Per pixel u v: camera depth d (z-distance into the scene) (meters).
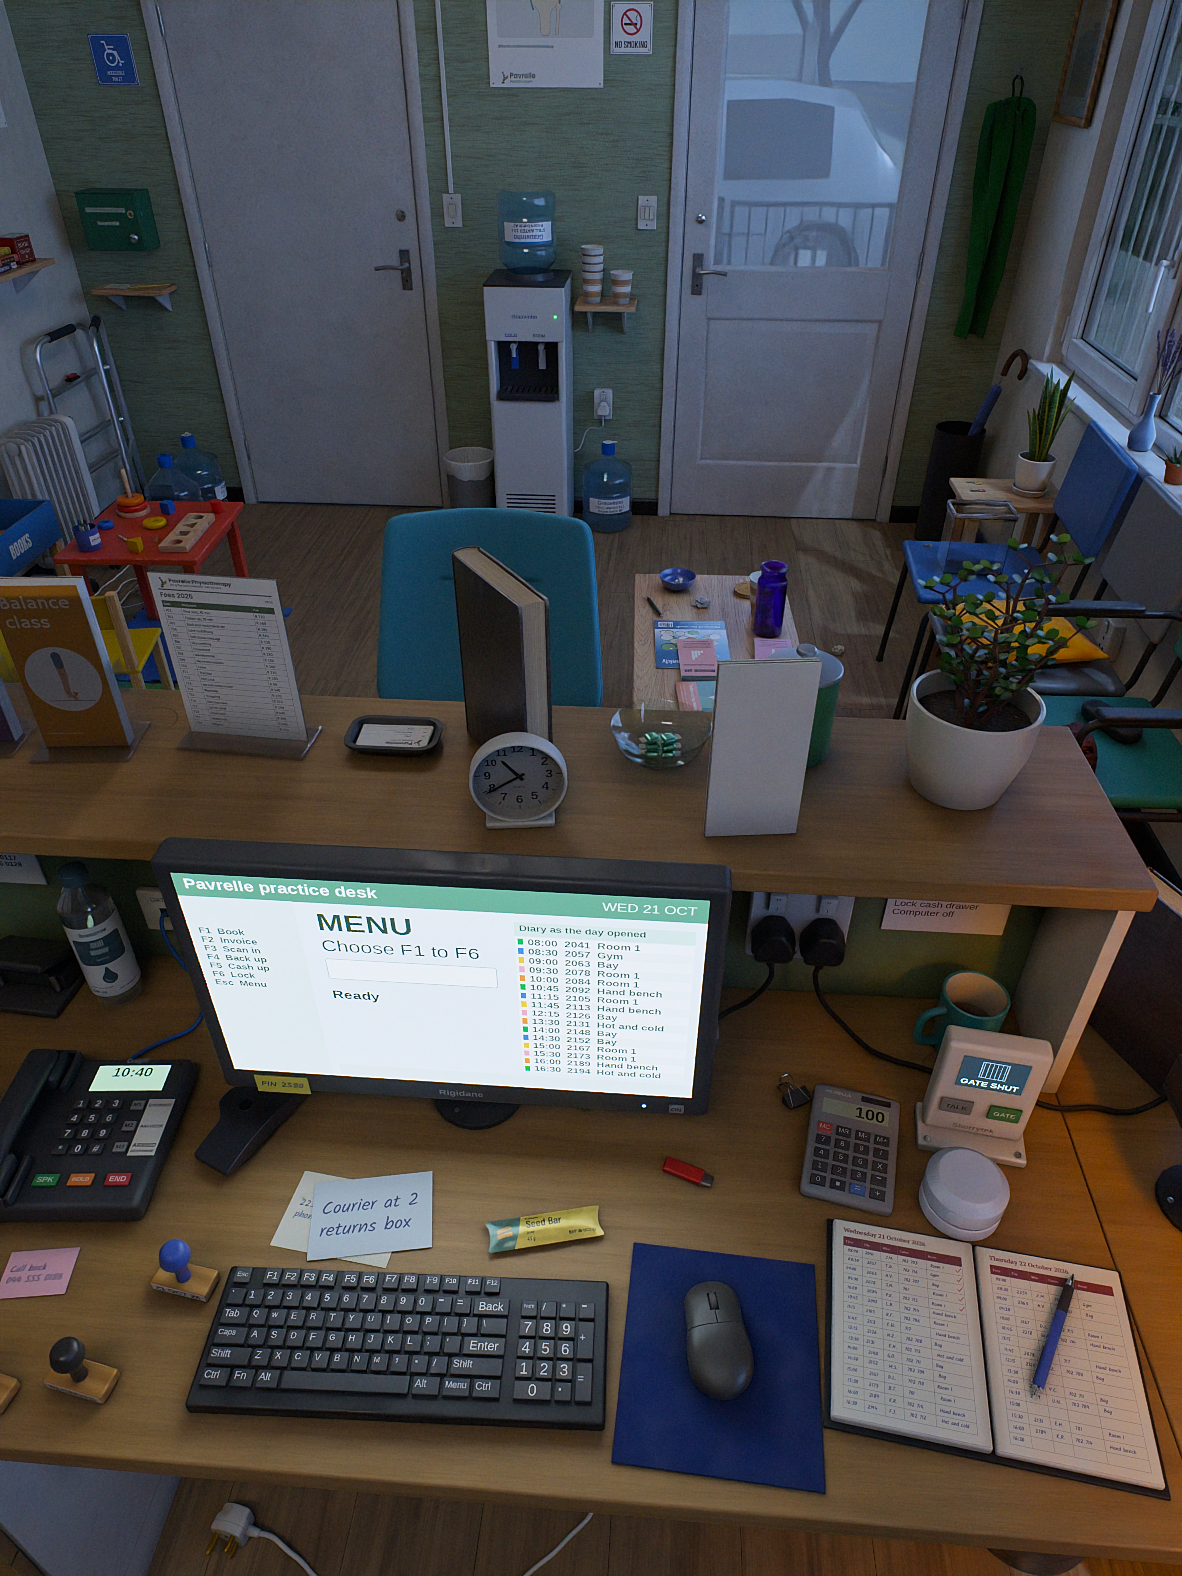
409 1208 1.109
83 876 1.236
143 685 3.047
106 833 1.094
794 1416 0.942
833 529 4.554
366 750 1.192
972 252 3.870
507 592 1.041
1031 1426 0.927
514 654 1.053
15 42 3.789
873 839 1.087
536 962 0.977
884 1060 1.273
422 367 4.380
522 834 1.093
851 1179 1.125
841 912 1.225
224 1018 1.063
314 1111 1.212
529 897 0.926
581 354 4.298
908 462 4.464
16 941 1.354
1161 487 2.562
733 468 4.539
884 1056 1.271
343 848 0.949
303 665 3.564
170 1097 1.186
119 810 1.127
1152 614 2.337
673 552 4.349
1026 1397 0.946
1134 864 1.055
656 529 4.552
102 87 3.854
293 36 3.715
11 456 3.687
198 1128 1.193
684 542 4.436
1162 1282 1.046
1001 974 1.320
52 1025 1.317
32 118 3.914
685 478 4.582
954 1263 1.047
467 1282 1.024
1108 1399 0.945
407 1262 1.063
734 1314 0.983
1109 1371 0.965
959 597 1.073
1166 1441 0.928
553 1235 1.075
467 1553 1.477
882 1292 1.022
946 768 1.084
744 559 4.291
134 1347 0.994
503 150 3.877
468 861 0.935
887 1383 0.953
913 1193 1.127
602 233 4.020
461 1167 1.152
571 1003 1.008
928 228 3.921
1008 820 1.114
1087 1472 0.899
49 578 1.109
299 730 1.219
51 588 1.099
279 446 4.636
